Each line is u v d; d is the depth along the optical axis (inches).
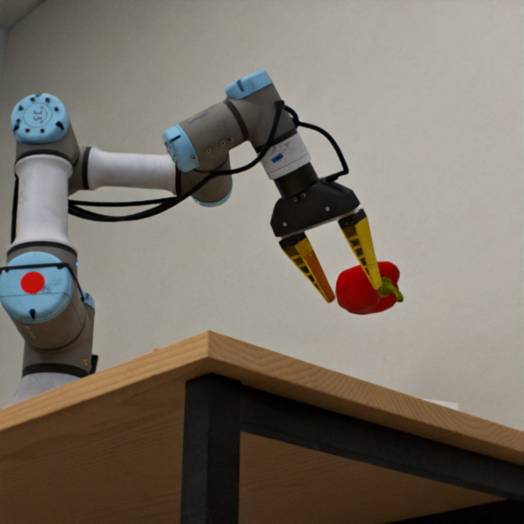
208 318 93.38
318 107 91.03
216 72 103.04
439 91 81.61
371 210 83.18
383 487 61.82
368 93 87.15
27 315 55.42
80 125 118.57
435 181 79.35
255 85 60.31
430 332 75.67
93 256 109.09
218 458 43.61
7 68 136.22
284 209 62.81
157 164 64.01
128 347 100.45
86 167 63.89
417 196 80.20
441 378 73.83
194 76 105.49
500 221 74.05
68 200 65.26
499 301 72.21
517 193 73.67
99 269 107.64
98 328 104.83
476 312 73.31
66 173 60.52
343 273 63.78
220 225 95.87
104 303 105.31
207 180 62.35
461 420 52.60
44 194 58.98
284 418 47.07
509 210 73.76
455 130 79.35
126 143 110.76
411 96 83.58
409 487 61.81
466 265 75.08
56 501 66.11
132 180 64.22
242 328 89.88
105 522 71.26
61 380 59.30
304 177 61.35
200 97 103.72
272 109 60.62
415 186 80.62
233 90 60.55
